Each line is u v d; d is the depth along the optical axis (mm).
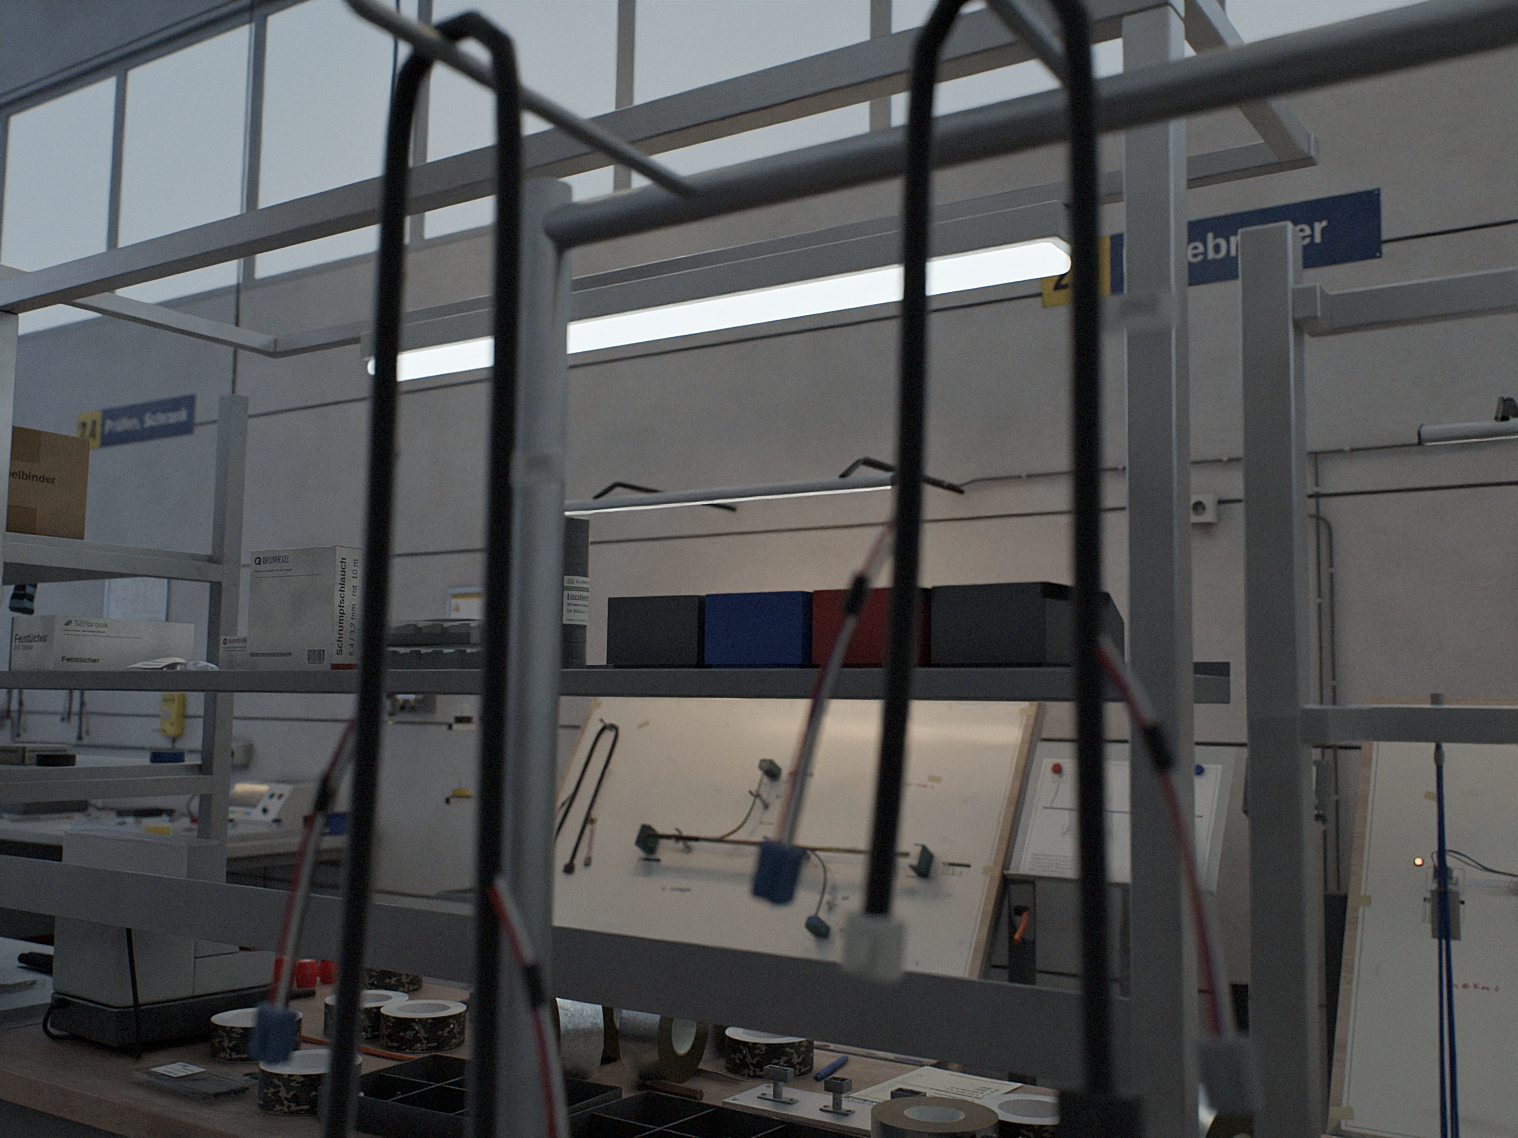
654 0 5067
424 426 5455
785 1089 1826
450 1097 1708
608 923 3971
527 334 896
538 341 894
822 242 1895
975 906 3457
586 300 2082
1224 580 3745
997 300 4179
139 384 6506
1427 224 3546
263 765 5803
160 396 6409
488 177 1547
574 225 887
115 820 5413
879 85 1298
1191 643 1120
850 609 626
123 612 6413
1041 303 4097
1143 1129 544
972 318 4214
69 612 6658
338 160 5946
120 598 6434
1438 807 1182
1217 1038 526
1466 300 1071
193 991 2055
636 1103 1673
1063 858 3220
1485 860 2956
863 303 1887
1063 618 1242
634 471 4869
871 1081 1902
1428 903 2960
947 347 4252
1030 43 641
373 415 685
